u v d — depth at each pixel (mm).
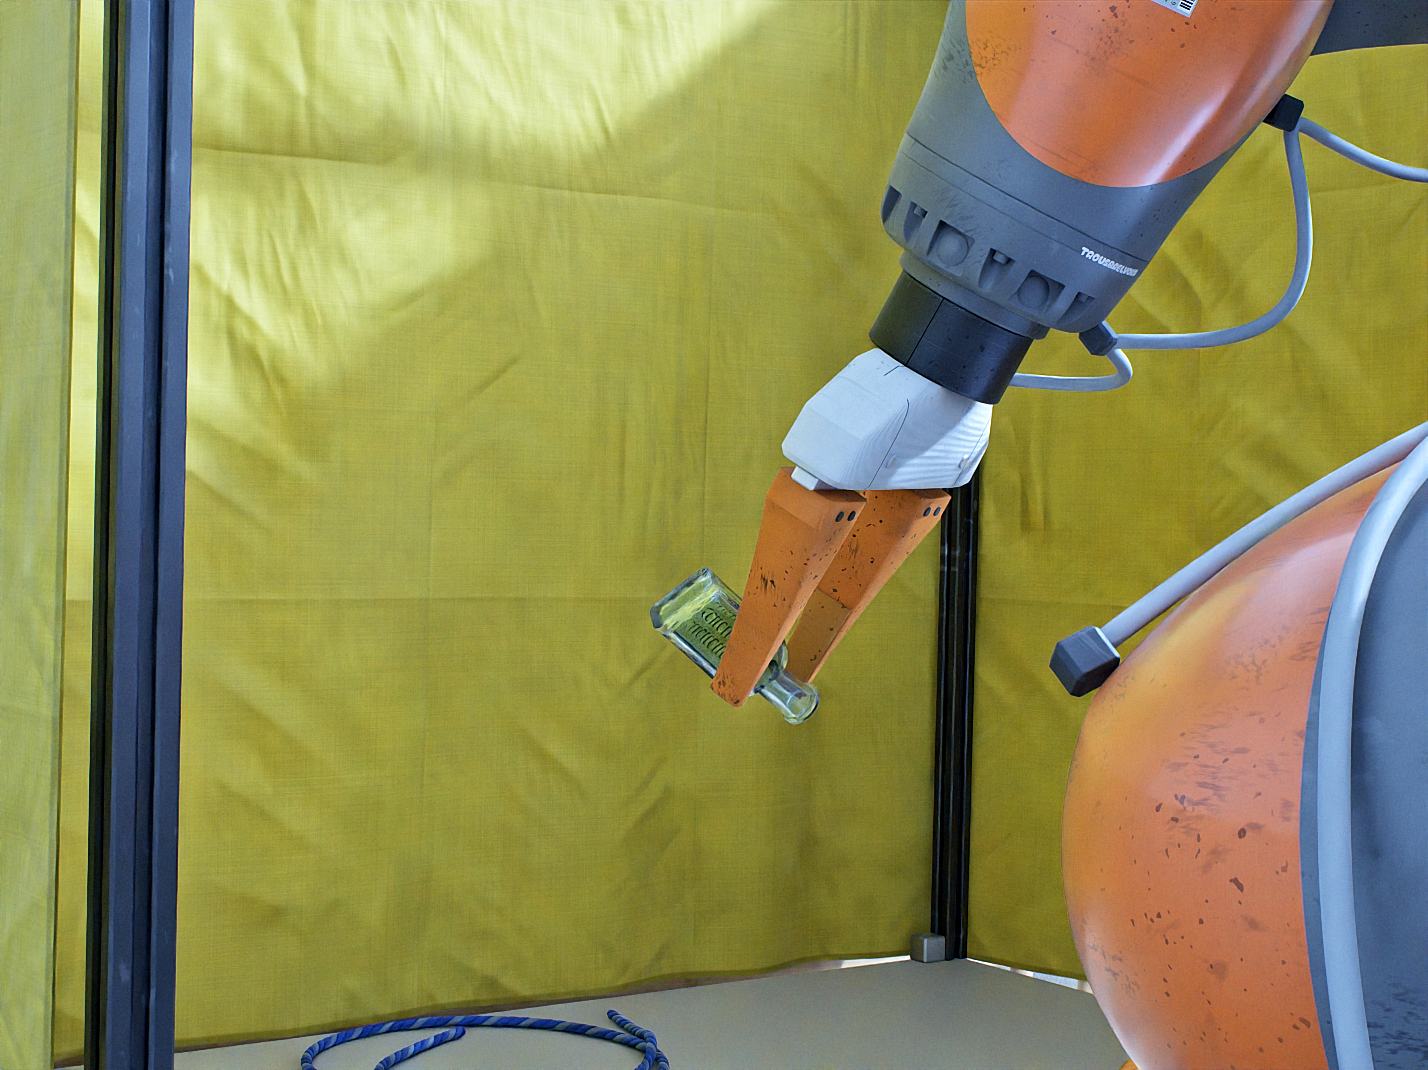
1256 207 1387
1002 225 782
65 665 1238
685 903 1498
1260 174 1384
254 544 1301
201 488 1285
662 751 1477
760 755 1513
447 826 1387
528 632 1414
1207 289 1422
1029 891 1550
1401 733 379
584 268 1430
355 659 1333
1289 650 410
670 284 1460
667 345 1460
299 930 1315
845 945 1573
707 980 1569
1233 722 412
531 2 1399
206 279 1285
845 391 804
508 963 1412
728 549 1504
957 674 1574
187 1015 1285
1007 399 1570
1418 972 370
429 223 1354
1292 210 1365
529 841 1417
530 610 1415
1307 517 461
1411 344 1292
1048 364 1544
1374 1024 379
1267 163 1380
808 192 1524
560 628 1426
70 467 1235
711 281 1489
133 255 611
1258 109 783
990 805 1575
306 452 1312
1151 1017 432
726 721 1506
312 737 1317
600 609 1438
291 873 1312
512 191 1396
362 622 1335
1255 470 1386
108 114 620
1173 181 782
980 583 1585
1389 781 377
